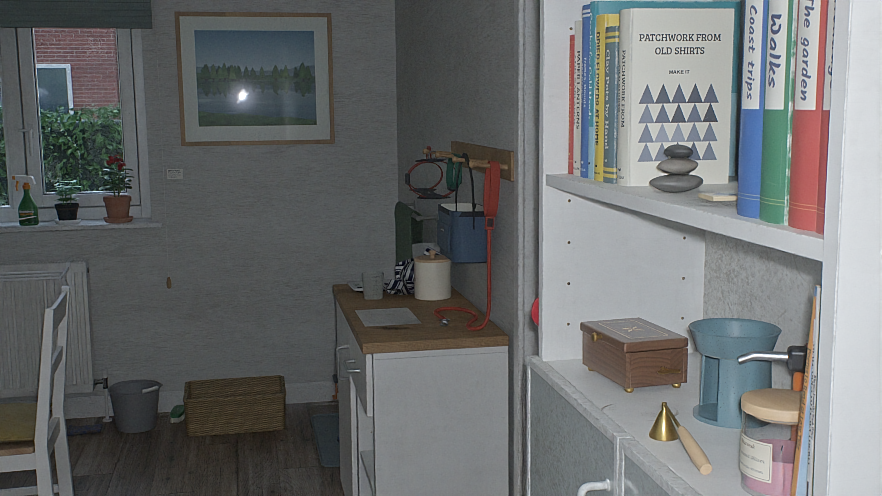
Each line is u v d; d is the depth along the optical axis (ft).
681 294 5.288
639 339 4.616
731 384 4.101
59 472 11.168
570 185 4.677
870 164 2.554
